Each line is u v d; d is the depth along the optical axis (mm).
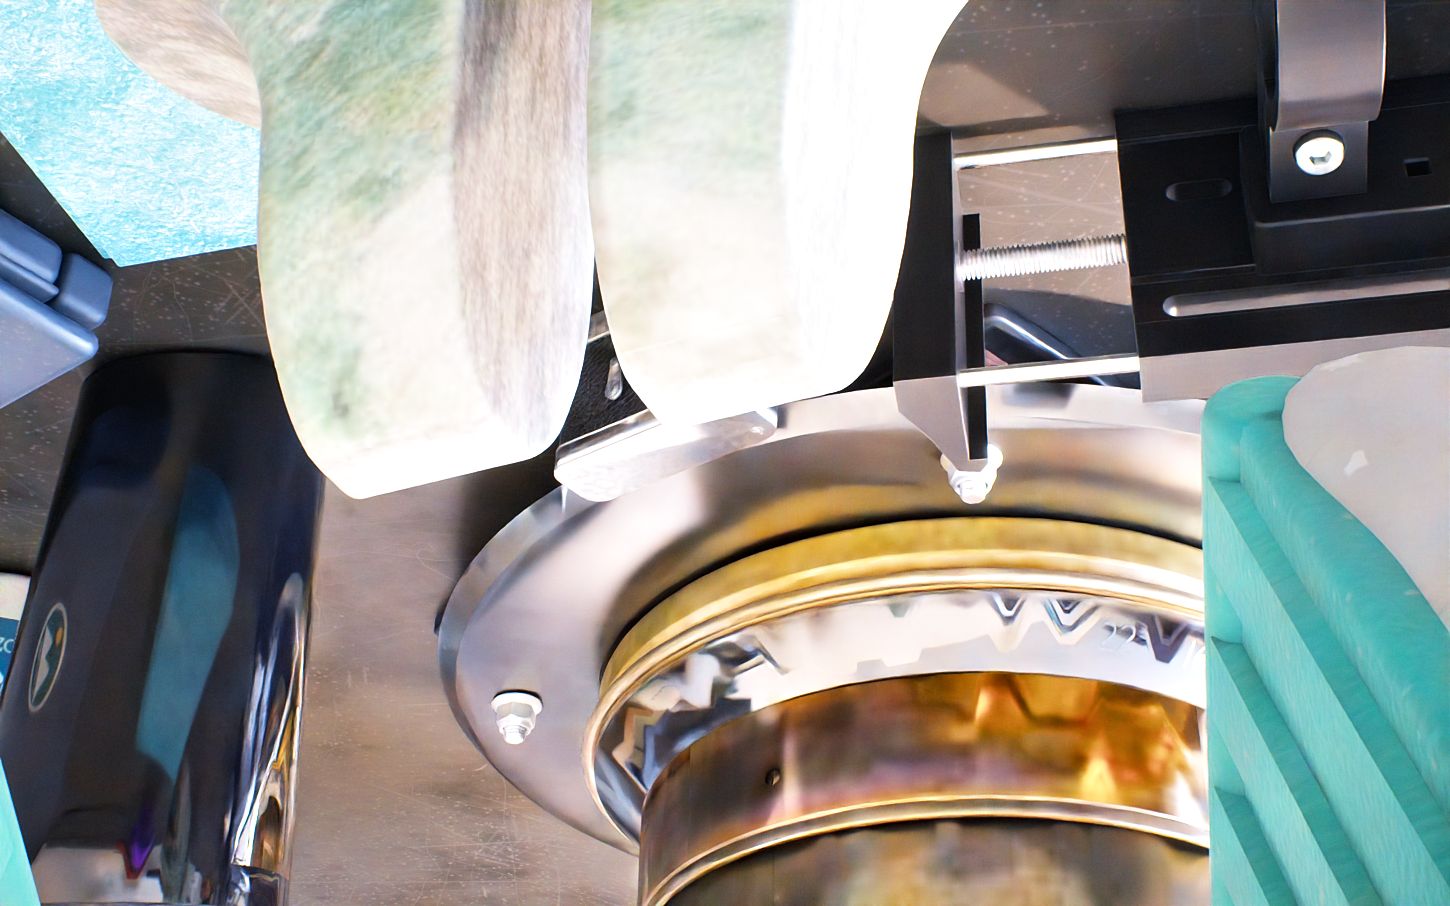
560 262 240
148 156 394
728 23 213
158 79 281
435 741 603
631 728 497
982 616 454
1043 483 456
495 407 218
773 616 466
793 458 451
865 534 467
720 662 473
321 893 685
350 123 228
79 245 437
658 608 494
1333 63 327
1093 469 452
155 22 268
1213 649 73
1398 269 363
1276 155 356
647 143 211
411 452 221
